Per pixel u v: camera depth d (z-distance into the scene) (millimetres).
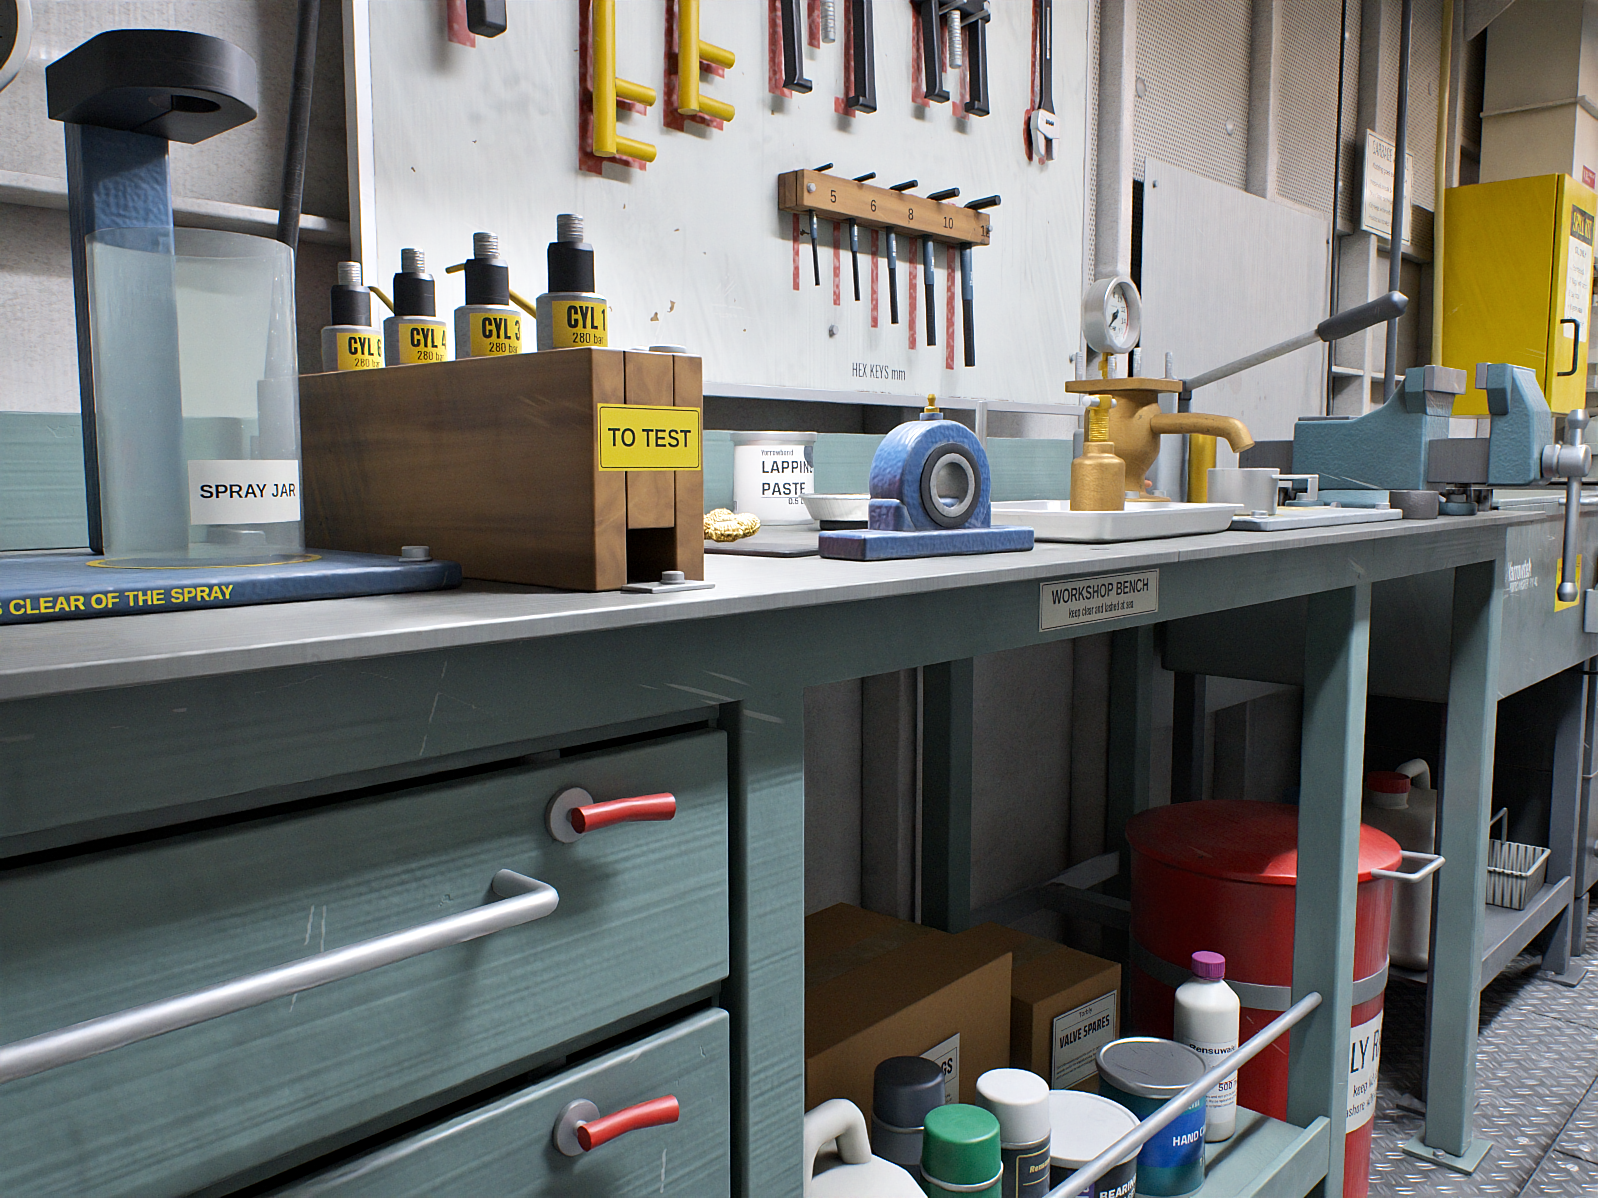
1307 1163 1339
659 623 580
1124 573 966
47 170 996
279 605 567
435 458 708
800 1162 740
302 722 501
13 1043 403
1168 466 1509
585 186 1242
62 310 1011
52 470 936
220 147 1090
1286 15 2528
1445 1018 1772
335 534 792
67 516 946
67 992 447
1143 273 2102
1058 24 1816
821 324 1501
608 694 612
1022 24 1752
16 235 984
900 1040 1237
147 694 458
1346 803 1347
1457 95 3193
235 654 440
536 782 587
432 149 1120
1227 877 1559
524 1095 599
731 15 1364
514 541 662
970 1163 1001
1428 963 1908
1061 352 1884
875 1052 1208
